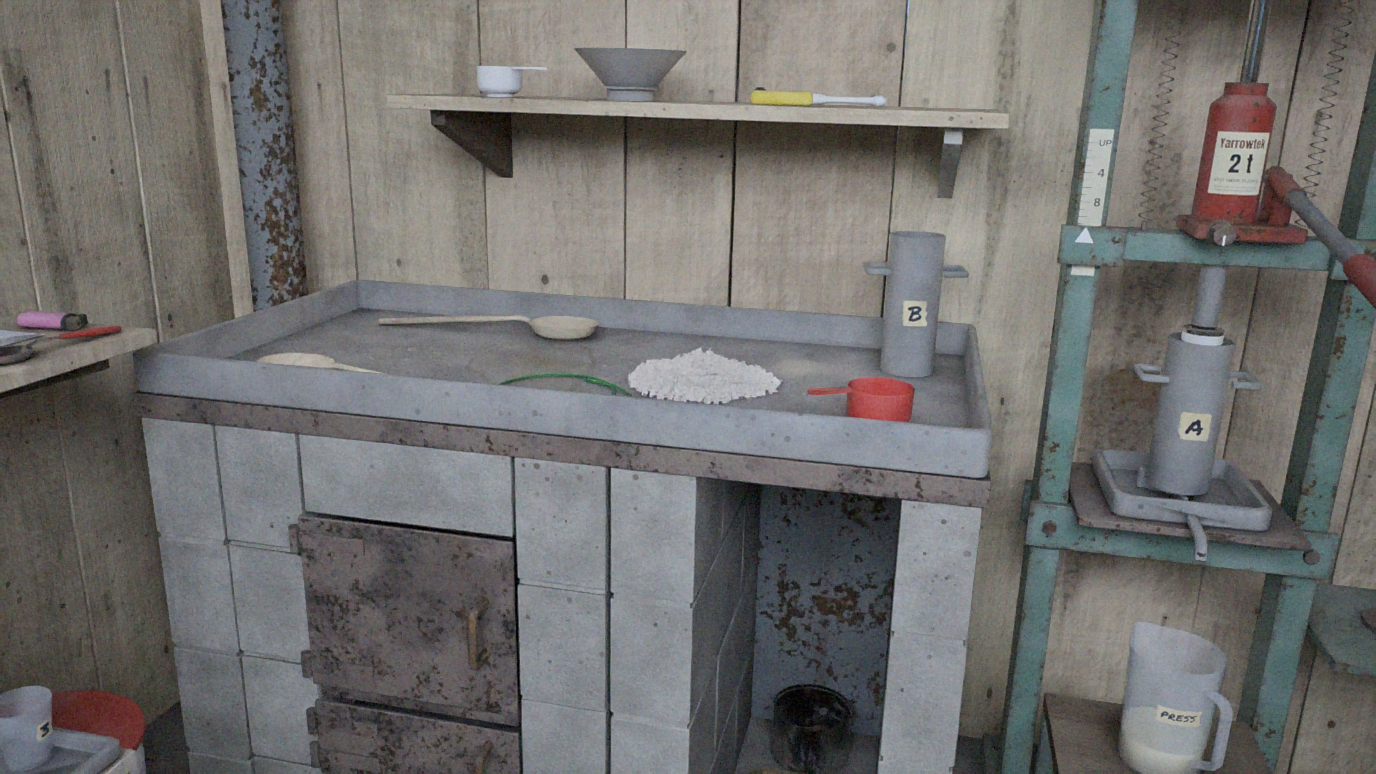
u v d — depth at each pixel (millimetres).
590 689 1508
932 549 1331
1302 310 1747
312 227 2130
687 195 1932
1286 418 1801
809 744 1956
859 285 1905
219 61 2073
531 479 1434
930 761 1417
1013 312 1855
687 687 1474
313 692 1630
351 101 2033
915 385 1669
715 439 1352
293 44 2027
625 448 1386
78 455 1852
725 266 1953
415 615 1530
